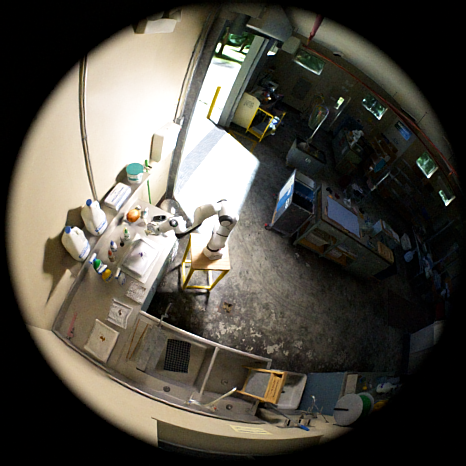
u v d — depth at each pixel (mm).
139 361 1109
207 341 1546
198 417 930
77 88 551
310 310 3063
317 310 3105
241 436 705
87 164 987
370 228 3117
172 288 2543
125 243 1742
